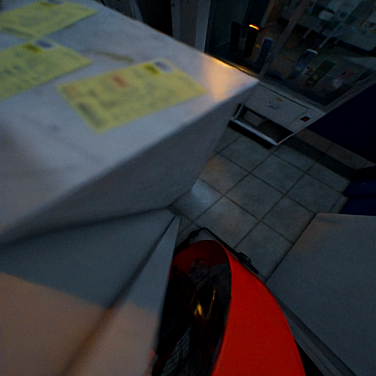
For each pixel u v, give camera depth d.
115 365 0.065
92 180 0.090
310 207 1.008
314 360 0.463
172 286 0.427
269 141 1.087
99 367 0.061
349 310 0.483
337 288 0.556
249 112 1.067
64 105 0.109
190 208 0.952
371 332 0.415
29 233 0.098
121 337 0.077
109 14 0.171
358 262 0.580
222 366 0.187
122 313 0.089
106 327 0.077
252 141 1.213
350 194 1.020
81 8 0.171
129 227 0.239
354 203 0.982
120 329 0.080
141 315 0.097
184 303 0.355
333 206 1.022
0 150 0.091
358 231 0.685
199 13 0.444
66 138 0.098
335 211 1.007
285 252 0.880
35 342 0.061
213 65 0.142
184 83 0.127
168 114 0.112
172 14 0.768
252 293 0.317
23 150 0.092
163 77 0.128
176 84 0.126
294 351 0.253
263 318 0.273
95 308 0.090
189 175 0.380
